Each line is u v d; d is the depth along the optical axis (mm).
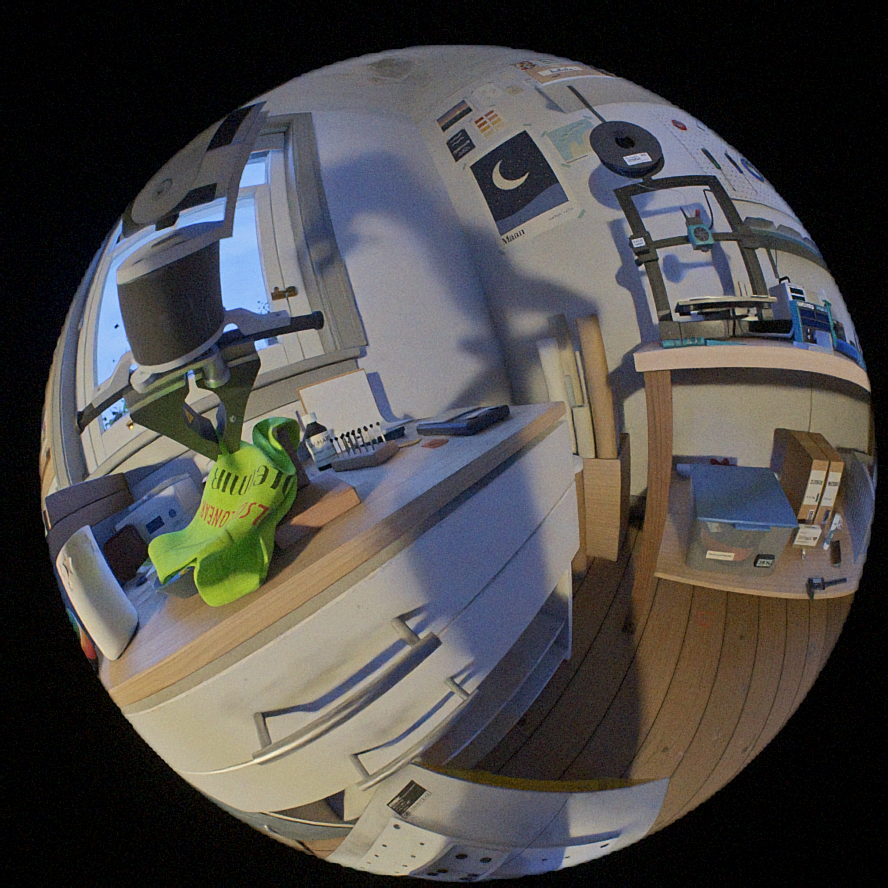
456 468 184
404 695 152
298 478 212
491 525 208
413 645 123
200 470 383
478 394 1050
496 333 1113
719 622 395
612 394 694
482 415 270
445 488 171
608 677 455
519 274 883
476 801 95
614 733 300
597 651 543
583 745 305
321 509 154
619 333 737
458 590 186
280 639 95
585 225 589
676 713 255
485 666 226
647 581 448
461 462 194
